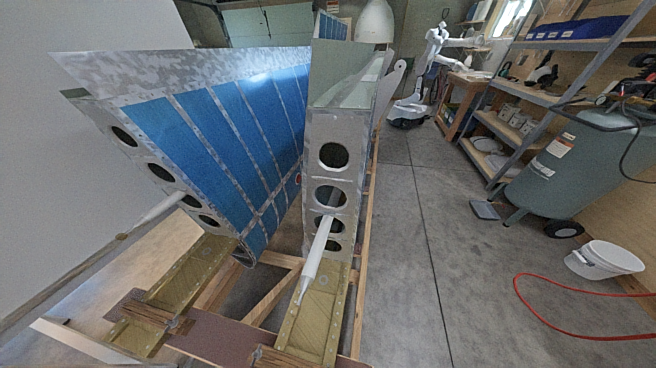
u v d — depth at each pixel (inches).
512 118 73.71
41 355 37.45
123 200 22.95
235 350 18.09
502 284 45.33
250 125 28.45
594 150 39.25
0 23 14.14
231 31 186.97
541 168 48.54
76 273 20.09
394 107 128.81
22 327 17.43
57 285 18.91
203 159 21.18
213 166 22.45
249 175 28.69
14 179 15.64
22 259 16.57
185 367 21.62
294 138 42.85
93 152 19.87
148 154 17.18
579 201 45.66
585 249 44.96
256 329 19.40
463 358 34.98
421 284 45.97
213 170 22.46
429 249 53.69
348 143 11.01
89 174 19.82
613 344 35.85
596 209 50.84
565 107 63.39
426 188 76.23
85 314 43.15
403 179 81.84
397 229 59.87
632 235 43.43
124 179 22.75
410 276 47.64
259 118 30.45
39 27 15.74
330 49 10.66
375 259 51.75
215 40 198.37
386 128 132.32
